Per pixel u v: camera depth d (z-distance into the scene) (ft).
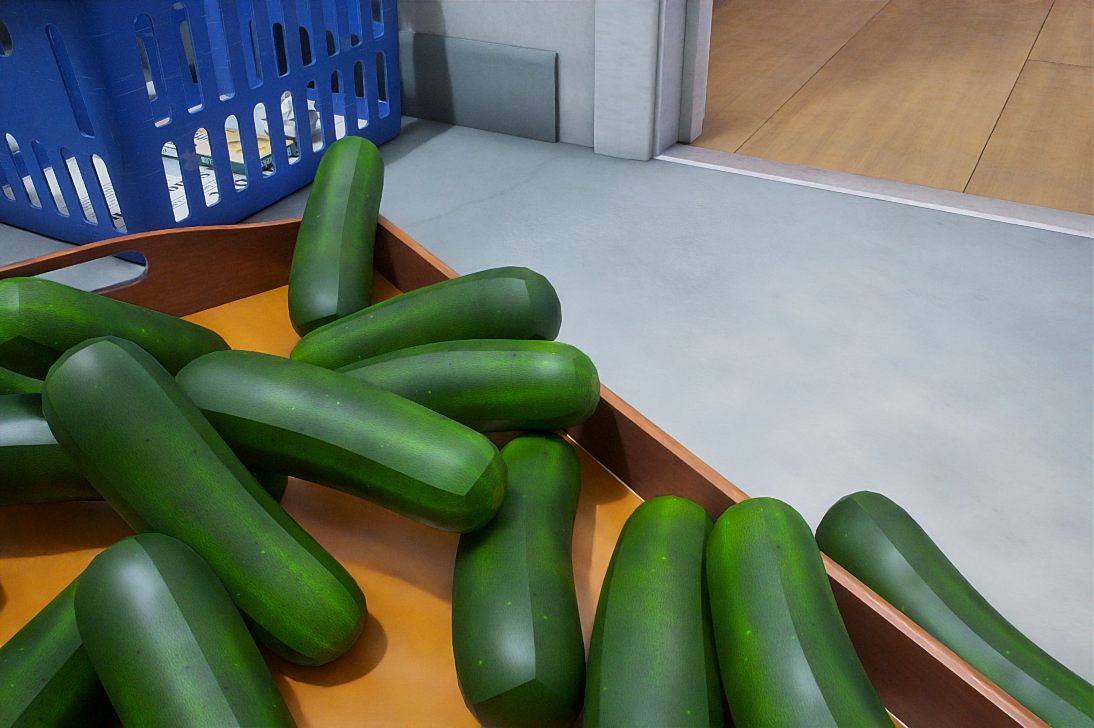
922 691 1.079
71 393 1.110
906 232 2.371
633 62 2.636
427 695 1.170
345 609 1.159
